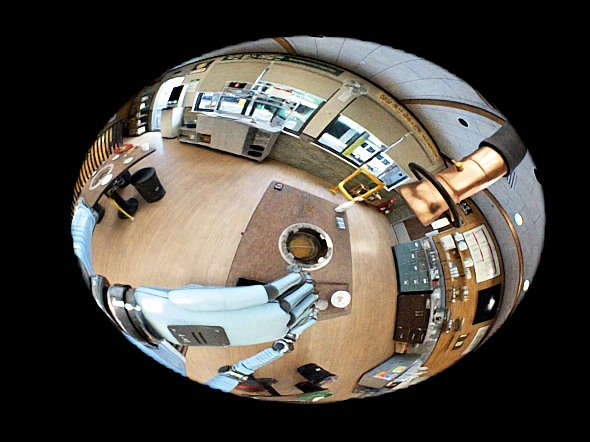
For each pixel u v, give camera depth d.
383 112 1.061
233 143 1.467
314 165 2.473
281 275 0.551
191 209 1.013
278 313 0.064
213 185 1.301
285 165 2.375
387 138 1.554
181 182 1.049
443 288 1.372
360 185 2.787
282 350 0.173
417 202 0.218
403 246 2.437
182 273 0.669
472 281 0.819
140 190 0.498
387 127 1.332
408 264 2.110
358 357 0.616
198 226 0.984
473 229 1.284
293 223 0.776
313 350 0.645
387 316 1.426
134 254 0.407
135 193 0.577
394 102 0.794
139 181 0.425
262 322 0.053
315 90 0.845
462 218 1.630
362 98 0.888
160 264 0.571
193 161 1.267
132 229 0.477
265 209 0.726
